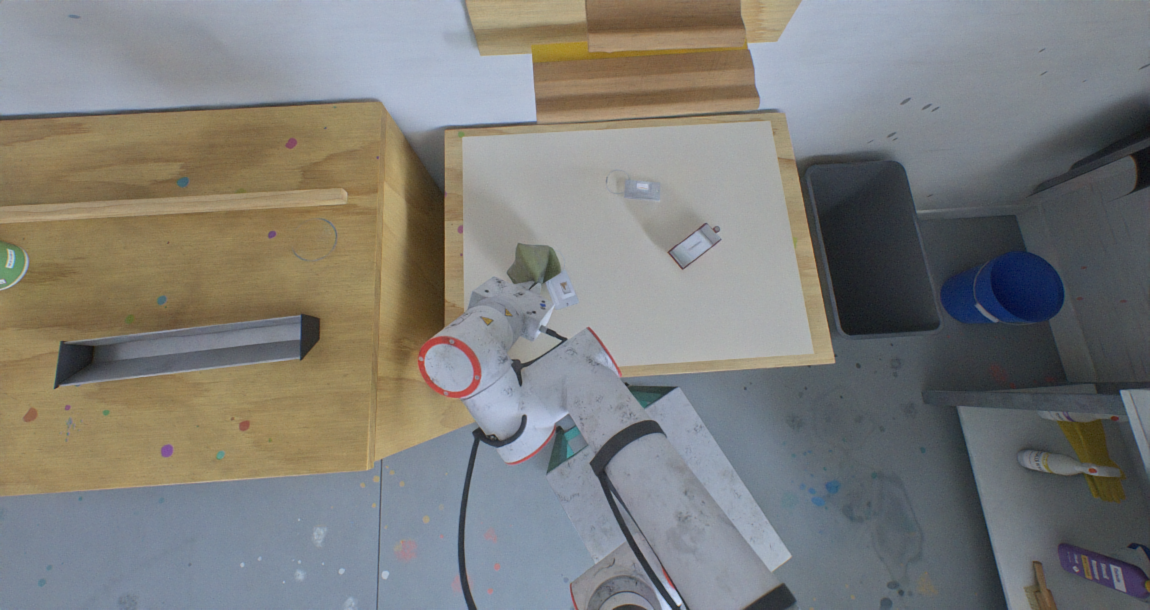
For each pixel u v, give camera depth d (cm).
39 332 76.5
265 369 75.4
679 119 99.8
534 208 94.3
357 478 159.8
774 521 158.0
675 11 53.6
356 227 81.5
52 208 79.3
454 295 89.9
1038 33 83.2
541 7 68.1
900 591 153.4
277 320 73.2
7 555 152.9
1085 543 143.3
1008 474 147.9
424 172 113.1
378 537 155.4
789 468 162.1
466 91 88.6
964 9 76.3
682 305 89.8
